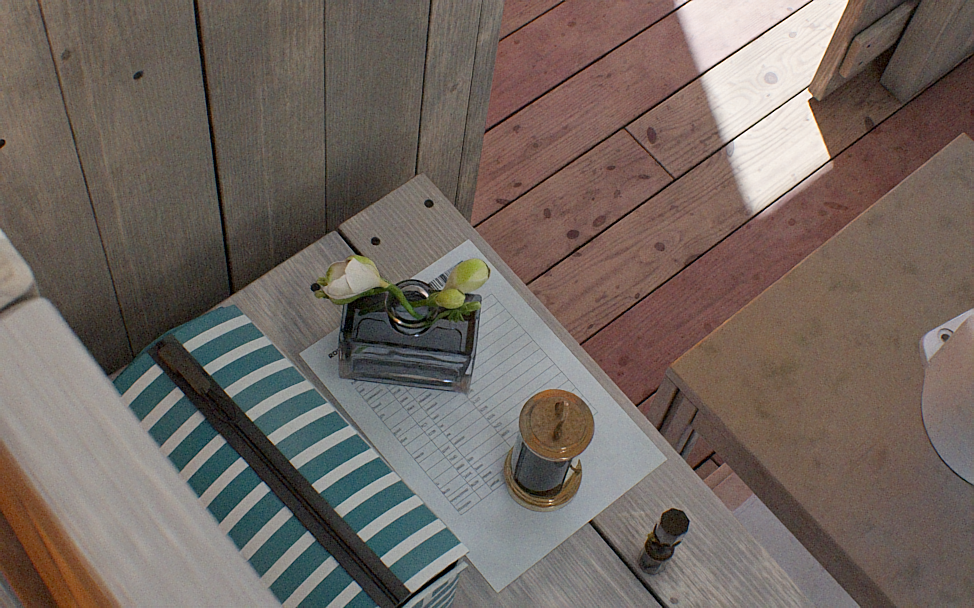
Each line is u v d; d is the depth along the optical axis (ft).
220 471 3.181
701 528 3.673
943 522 3.969
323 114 3.790
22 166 3.088
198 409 3.235
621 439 3.763
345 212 4.305
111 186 3.375
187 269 3.916
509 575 3.574
